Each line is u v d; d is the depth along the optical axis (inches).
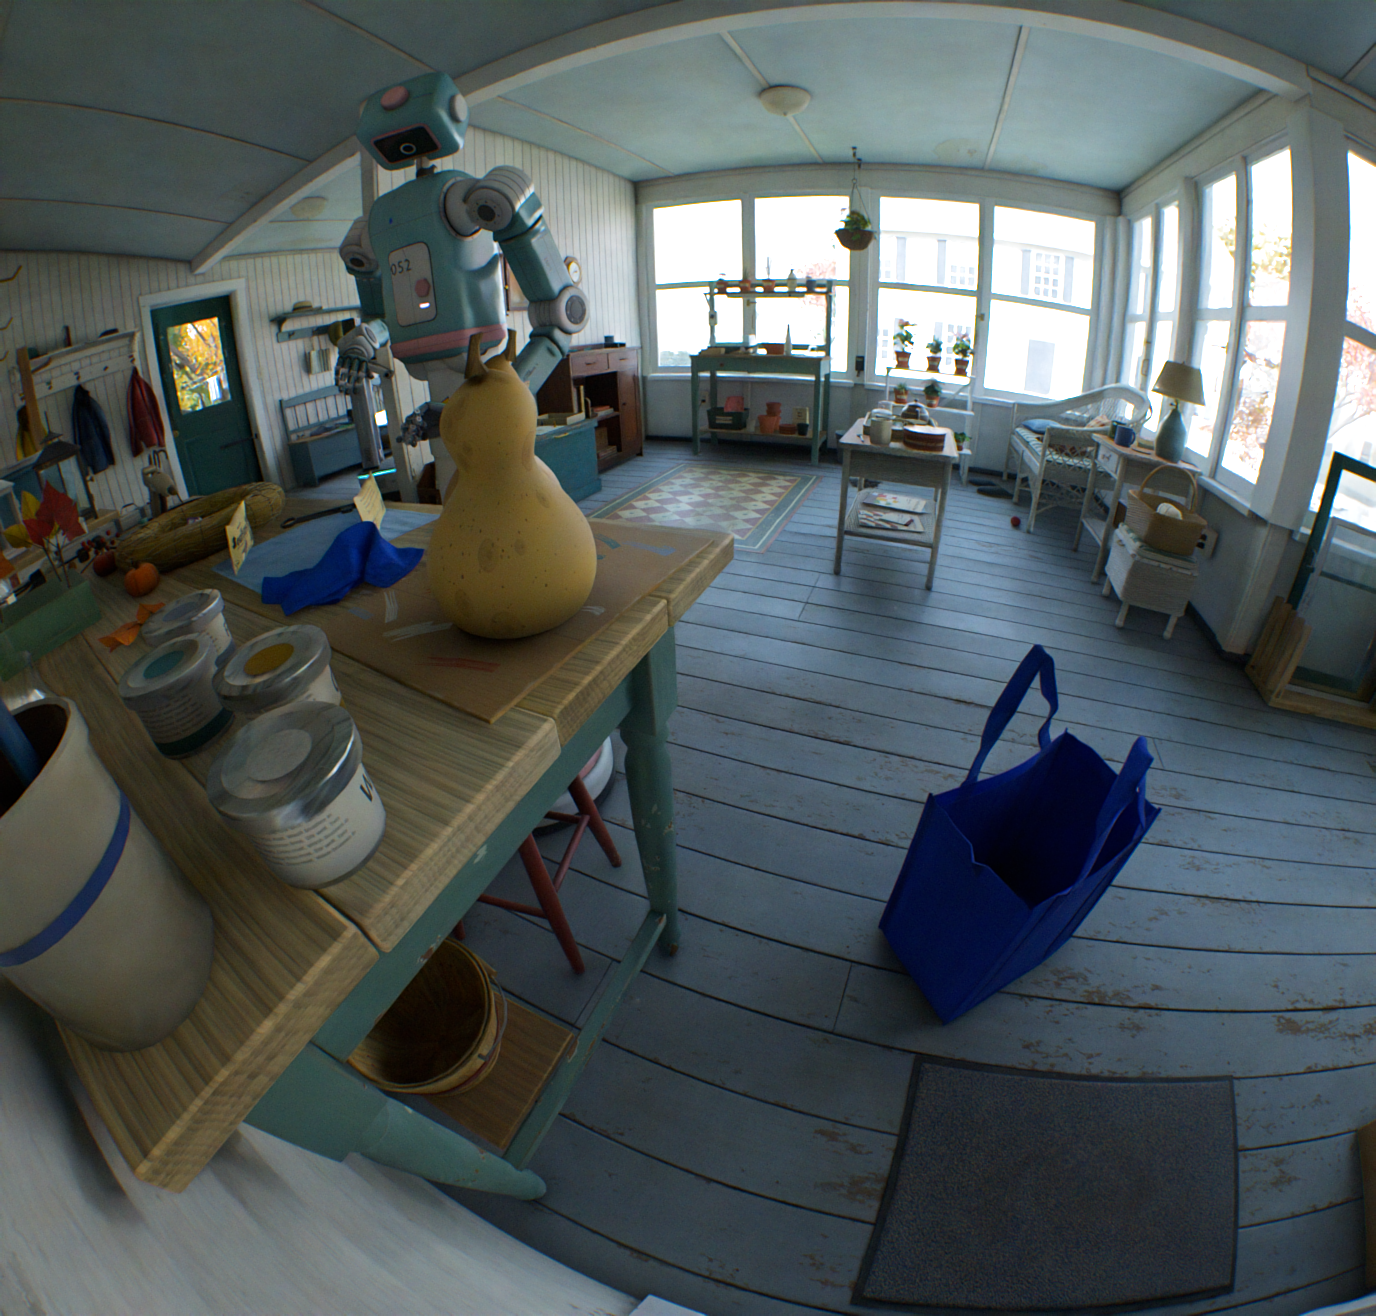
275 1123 6.52
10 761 3.62
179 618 12.26
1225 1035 21.50
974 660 66.17
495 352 32.50
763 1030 30.00
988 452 149.97
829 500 124.82
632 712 22.76
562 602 13.82
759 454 167.91
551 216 117.77
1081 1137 19.46
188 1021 4.97
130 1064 3.93
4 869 2.70
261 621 16.45
